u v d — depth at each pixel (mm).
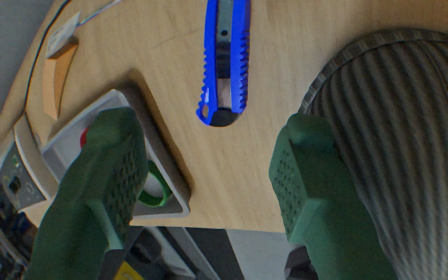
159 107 176
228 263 2322
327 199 64
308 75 147
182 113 184
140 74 140
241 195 275
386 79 72
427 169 71
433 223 79
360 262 59
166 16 89
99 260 51
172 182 230
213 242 2042
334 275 61
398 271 101
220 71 137
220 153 224
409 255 92
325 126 72
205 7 91
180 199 251
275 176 88
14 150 128
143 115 172
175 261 2244
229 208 298
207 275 2665
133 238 1576
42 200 256
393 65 70
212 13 92
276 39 122
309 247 74
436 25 86
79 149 211
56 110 137
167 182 229
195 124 195
